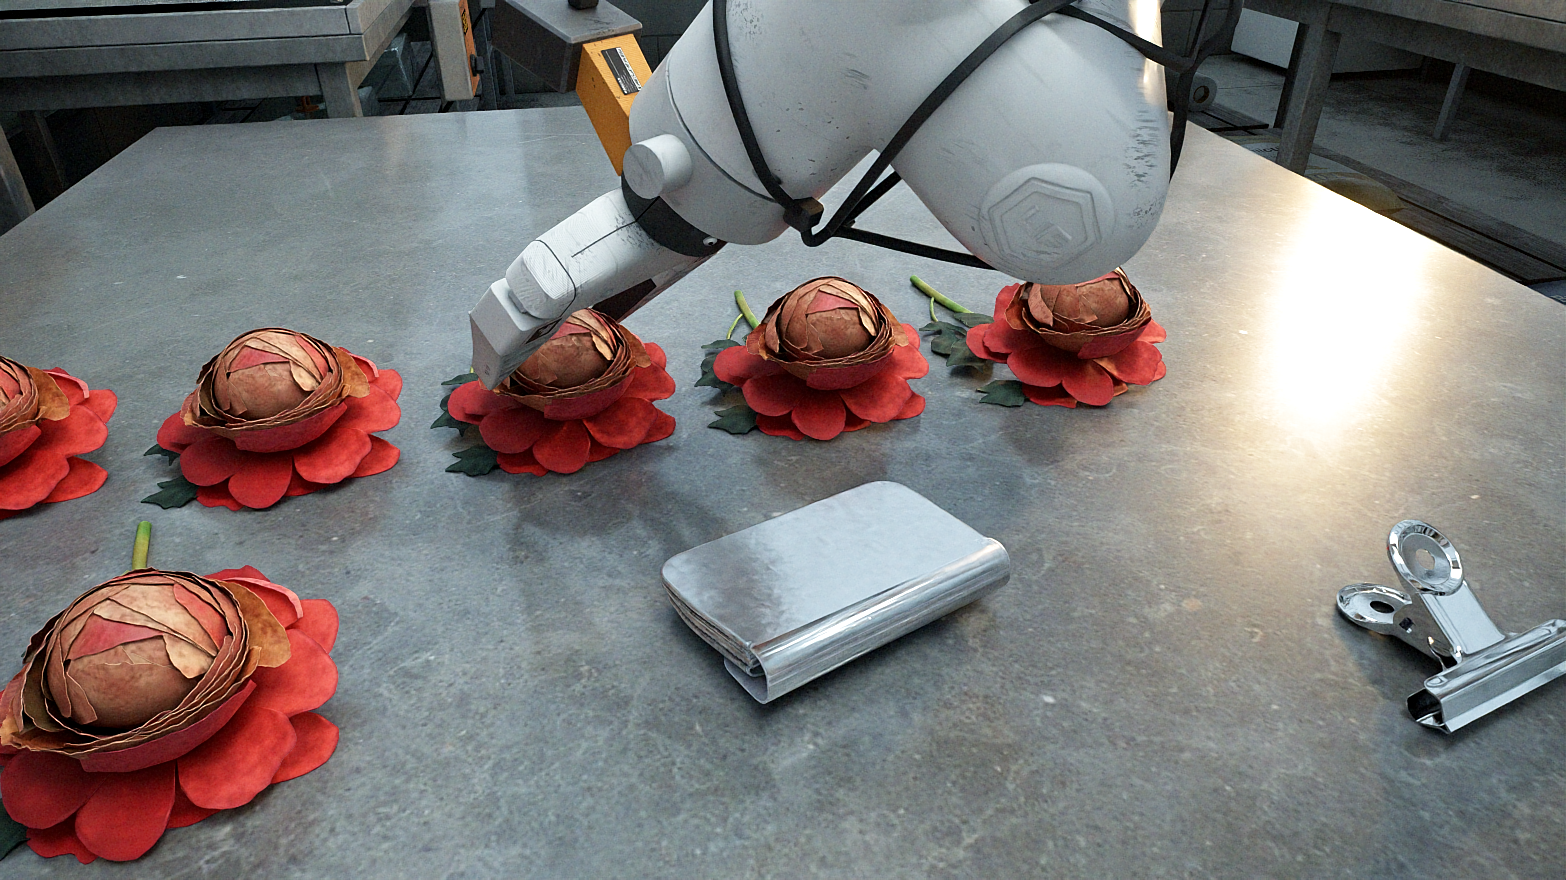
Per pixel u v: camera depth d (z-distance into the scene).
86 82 1.155
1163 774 0.327
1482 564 0.416
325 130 1.044
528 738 0.344
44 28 1.101
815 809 0.318
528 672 0.371
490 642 0.385
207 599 0.322
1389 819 0.311
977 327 0.563
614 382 0.482
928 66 0.293
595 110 0.395
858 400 0.518
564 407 0.476
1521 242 2.022
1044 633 0.385
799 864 0.301
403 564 0.426
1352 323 0.614
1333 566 0.416
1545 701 0.352
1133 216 0.309
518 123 1.057
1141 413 0.525
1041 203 0.307
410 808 0.320
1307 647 0.376
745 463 0.490
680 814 0.317
